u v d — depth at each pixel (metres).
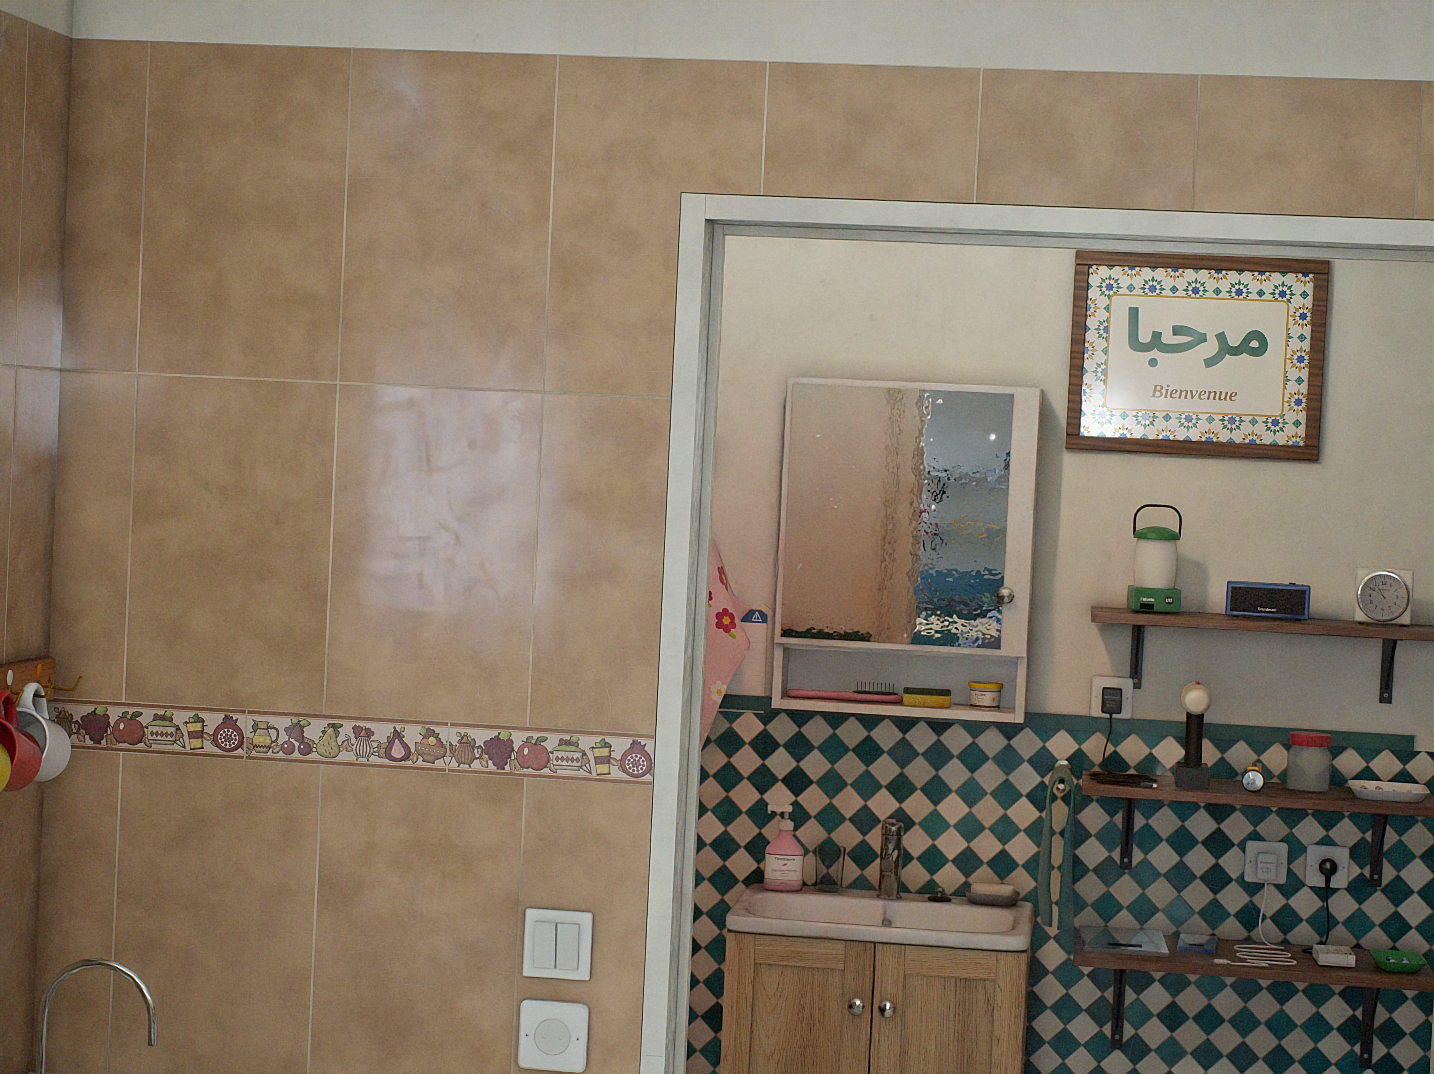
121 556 3.510
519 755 3.454
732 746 5.897
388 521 3.466
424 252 3.450
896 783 5.856
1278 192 3.319
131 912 3.523
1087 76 3.342
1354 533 5.723
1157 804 5.790
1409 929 5.734
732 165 3.399
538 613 3.446
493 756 3.458
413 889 3.477
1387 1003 5.744
